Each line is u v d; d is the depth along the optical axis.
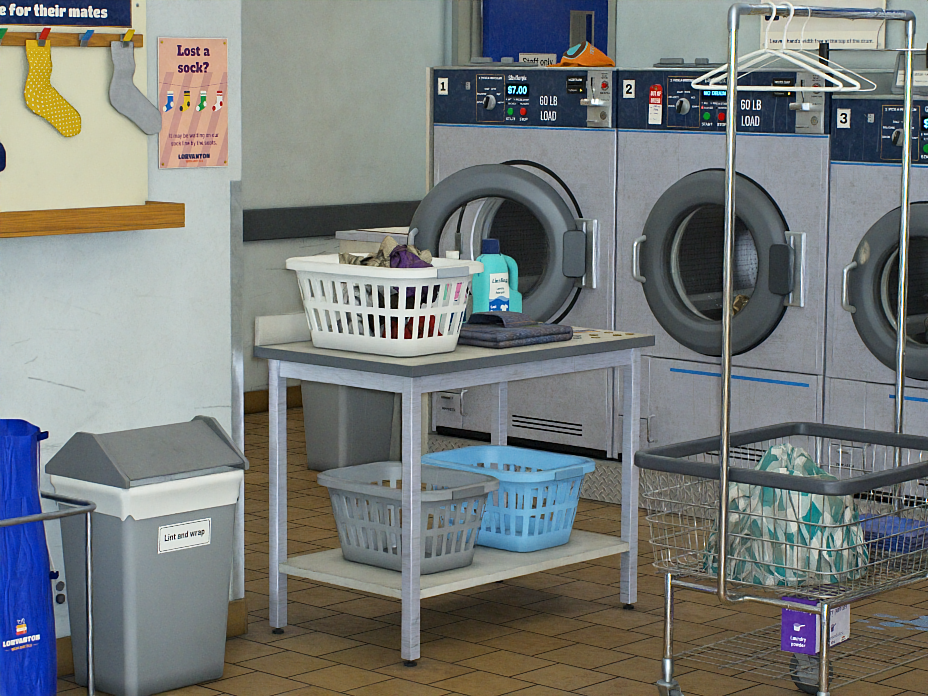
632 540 6.789
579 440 8.567
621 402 8.421
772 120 7.875
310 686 5.948
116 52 5.952
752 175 7.949
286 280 10.686
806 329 7.852
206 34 6.213
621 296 8.378
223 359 6.356
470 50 11.306
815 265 7.806
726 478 5.231
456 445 8.962
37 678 5.391
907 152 5.690
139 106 6.024
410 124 11.191
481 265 6.257
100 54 5.936
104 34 5.927
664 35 10.408
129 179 6.039
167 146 6.142
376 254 6.335
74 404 5.996
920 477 5.308
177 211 5.977
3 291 5.803
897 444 5.740
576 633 6.523
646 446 8.357
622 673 6.096
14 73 5.747
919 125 7.492
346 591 7.024
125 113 5.994
